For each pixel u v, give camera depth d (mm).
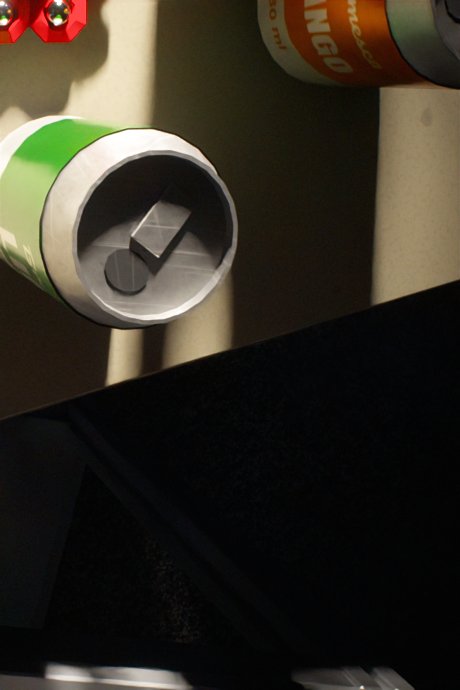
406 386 1385
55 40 406
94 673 542
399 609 1469
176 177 324
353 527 1417
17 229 355
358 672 619
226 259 331
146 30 425
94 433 1037
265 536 1385
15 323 440
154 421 1305
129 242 325
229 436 1336
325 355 1343
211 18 430
